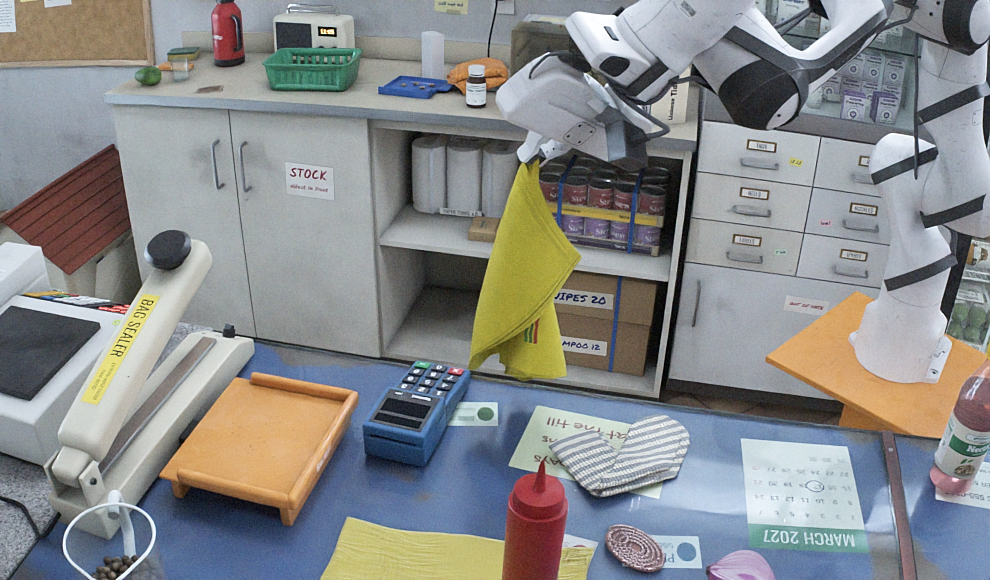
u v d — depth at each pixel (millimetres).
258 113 2391
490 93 2401
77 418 906
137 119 2495
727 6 803
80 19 2892
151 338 995
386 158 2497
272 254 2617
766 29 869
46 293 1267
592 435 1104
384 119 2289
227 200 2560
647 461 1050
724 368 2582
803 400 2639
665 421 1130
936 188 1201
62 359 1060
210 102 2383
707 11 806
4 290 1196
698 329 2539
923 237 1279
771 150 2222
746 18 869
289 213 2530
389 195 2569
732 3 802
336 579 895
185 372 1117
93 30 2903
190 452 1009
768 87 848
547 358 1044
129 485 948
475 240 2526
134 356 970
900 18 1066
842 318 1534
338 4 2677
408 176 2724
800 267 2365
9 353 1064
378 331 2672
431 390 1136
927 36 1052
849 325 1514
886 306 1344
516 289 1015
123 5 2827
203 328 1315
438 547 942
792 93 853
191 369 1130
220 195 2557
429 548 941
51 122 3166
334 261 2576
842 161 2188
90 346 1107
